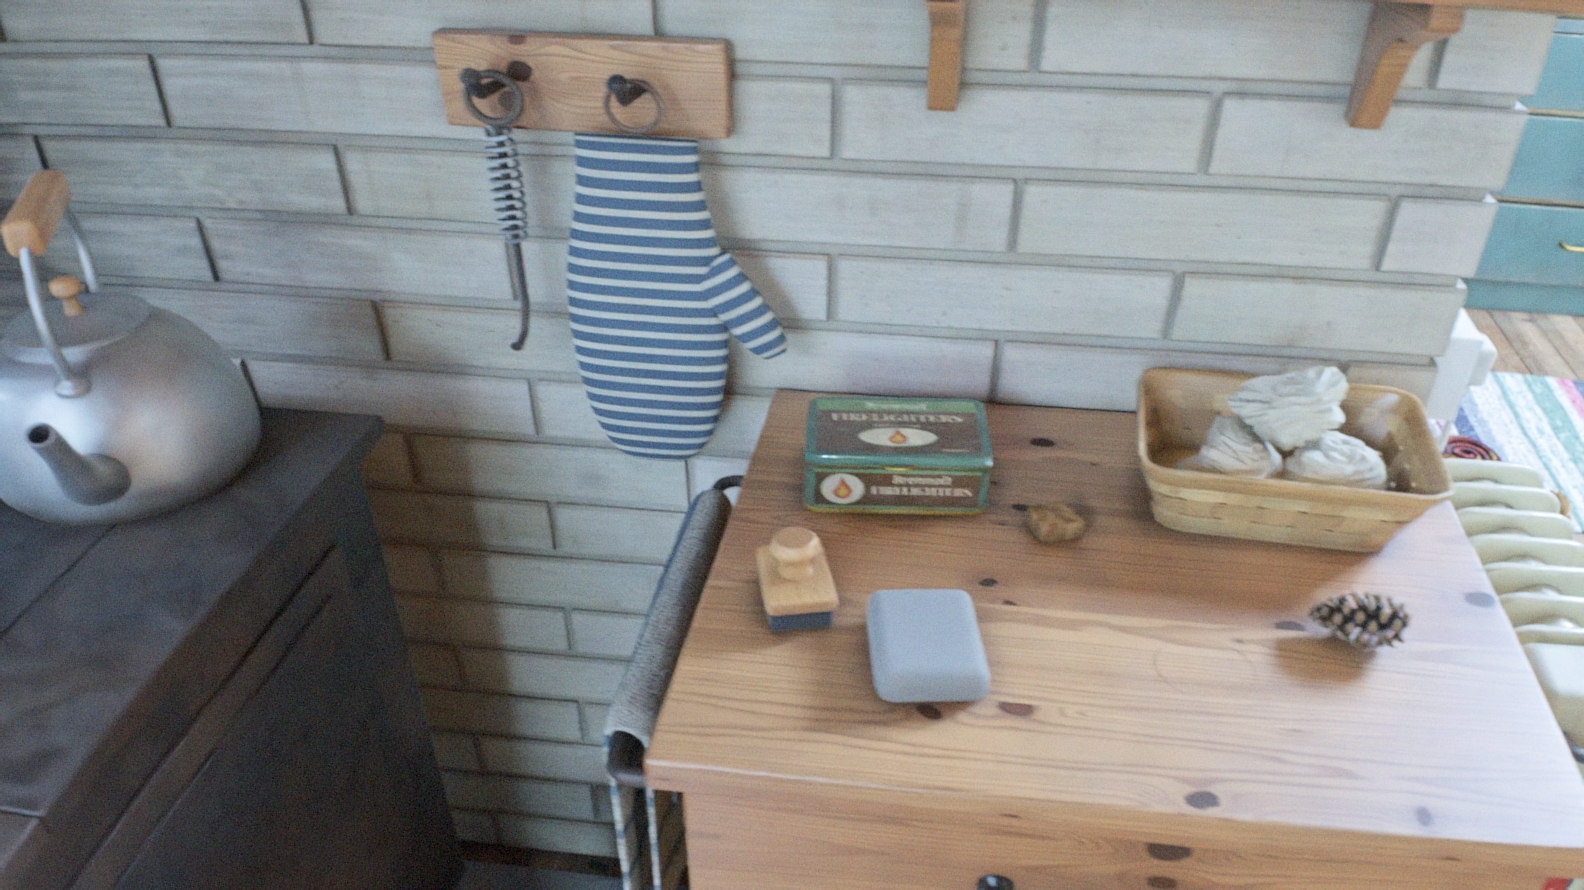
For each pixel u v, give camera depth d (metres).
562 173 0.977
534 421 1.133
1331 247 0.928
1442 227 0.907
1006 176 0.935
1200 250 0.943
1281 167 0.897
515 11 0.903
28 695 0.687
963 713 0.730
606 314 0.979
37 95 0.996
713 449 1.129
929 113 0.907
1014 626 0.797
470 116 0.936
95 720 0.671
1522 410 2.456
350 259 1.052
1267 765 0.697
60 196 0.787
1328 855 0.668
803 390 1.076
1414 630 0.796
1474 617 0.806
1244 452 0.880
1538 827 0.657
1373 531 0.847
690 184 0.907
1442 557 0.862
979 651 0.740
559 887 1.488
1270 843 0.668
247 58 0.955
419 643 1.338
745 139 0.939
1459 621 0.803
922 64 0.887
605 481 1.161
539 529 1.210
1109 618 0.805
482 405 1.127
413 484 1.197
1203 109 0.879
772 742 0.710
